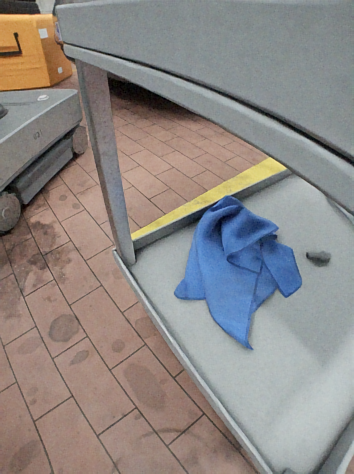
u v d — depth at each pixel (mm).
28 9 2071
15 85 1866
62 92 888
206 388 285
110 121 245
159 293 409
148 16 79
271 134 63
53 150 873
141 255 460
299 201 576
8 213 715
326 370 317
